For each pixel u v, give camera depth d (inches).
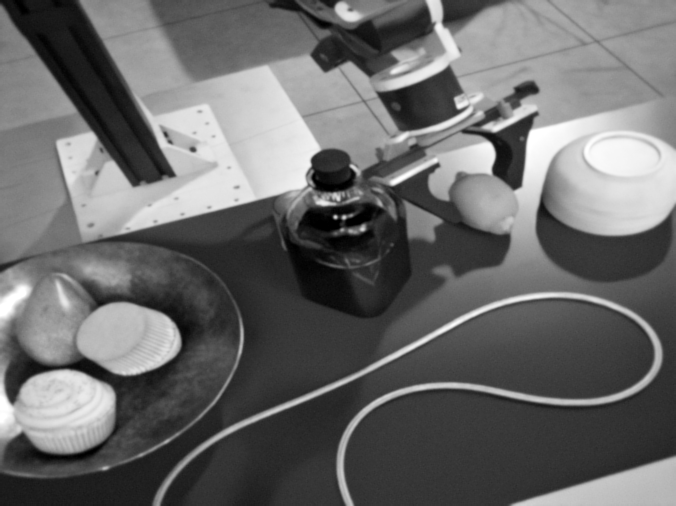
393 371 19.70
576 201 20.94
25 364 20.71
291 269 22.27
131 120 32.63
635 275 20.91
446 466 17.89
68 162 38.29
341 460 18.11
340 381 19.50
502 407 18.73
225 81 41.96
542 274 21.24
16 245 35.35
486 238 22.29
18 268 21.21
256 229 23.45
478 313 20.51
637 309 20.19
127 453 17.69
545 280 21.10
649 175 20.14
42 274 21.55
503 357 19.65
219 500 17.91
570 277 21.08
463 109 19.54
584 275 21.08
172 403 19.26
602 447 17.82
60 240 35.28
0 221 36.51
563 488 17.28
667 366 19.01
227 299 19.88
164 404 19.35
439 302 20.97
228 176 36.44
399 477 17.83
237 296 21.82
